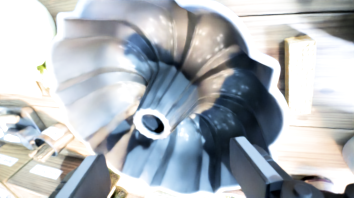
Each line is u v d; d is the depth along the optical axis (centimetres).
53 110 37.5
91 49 21.0
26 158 47.0
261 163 6.8
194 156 27.9
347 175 27.8
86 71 21.5
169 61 22.7
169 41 22.4
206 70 22.9
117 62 24.8
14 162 45.8
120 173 24.8
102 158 8.3
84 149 43.0
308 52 17.6
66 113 21.1
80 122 23.1
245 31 11.4
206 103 24.7
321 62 19.9
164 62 22.9
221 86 23.9
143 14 19.8
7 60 19.4
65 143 38.2
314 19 17.9
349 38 18.0
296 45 17.6
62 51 17.4
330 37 18.4
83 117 23.5
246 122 23.0
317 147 26.3
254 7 18.7
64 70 18.9
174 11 18.4
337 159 26.6
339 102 21.9
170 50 22.6
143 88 26.8
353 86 20.4
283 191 5.2
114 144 25.7
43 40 21.8
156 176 25.8
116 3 15.3
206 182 23.1
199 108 25.5
